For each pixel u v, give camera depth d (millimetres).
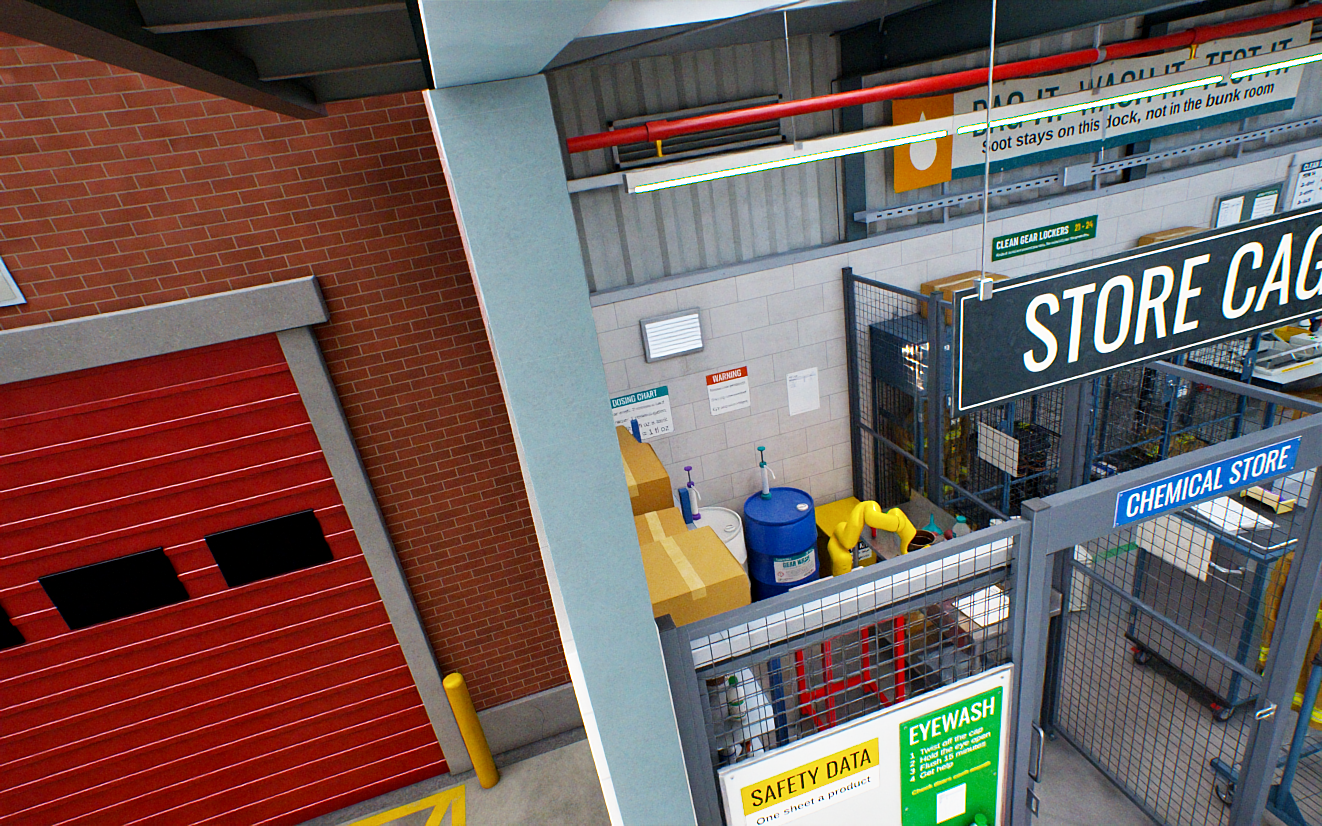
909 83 2474
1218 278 1368
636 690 1332
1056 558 3405
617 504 1176
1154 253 1302
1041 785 3596
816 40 4298
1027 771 2230
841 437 5204
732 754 2817
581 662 1272
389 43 2511
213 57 1971
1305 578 2316
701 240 4524
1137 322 1351
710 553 2377
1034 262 5132
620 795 1420
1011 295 1245
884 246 4740
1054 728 3773
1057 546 1890
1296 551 2329
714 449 4933
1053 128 4738
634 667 1311
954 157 4619
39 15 1189
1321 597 2331
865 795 2036
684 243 4521
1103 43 4813
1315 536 2253
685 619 2235
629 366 4533
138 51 1540
